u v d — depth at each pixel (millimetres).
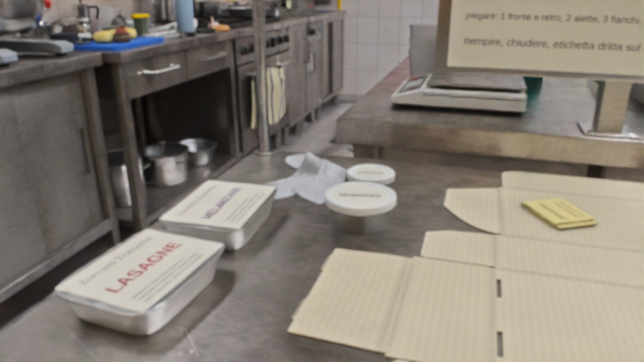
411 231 633
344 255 572
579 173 895
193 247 525
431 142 883
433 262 556
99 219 2039
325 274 535
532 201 692
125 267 487
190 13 2419
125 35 1993
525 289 505
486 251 578
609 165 810
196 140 2949
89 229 1993
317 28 4117
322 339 438
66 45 1773
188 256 507
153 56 2113
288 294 506
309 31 3937
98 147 1952
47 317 469
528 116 930
